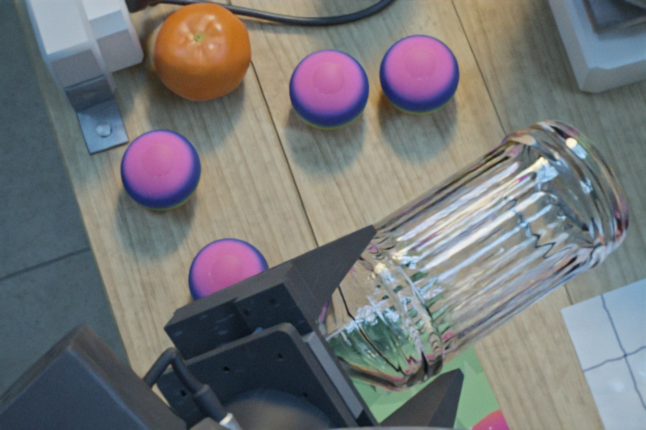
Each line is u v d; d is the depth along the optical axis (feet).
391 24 3.527
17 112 6.468
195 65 3.337
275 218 3.426
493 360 3.342
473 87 3.487
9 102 6.479
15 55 6.528
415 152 3.455
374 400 3.314
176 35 3.358
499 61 3.501
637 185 3.426
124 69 3.516
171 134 3.354
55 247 6.327
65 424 1.855
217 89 3.382
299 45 3.520
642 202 3.417
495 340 3.352
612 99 3.474
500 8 3.531
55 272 6.303
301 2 3.544
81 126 3.476
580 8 3.325
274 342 2.141
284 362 2.151
